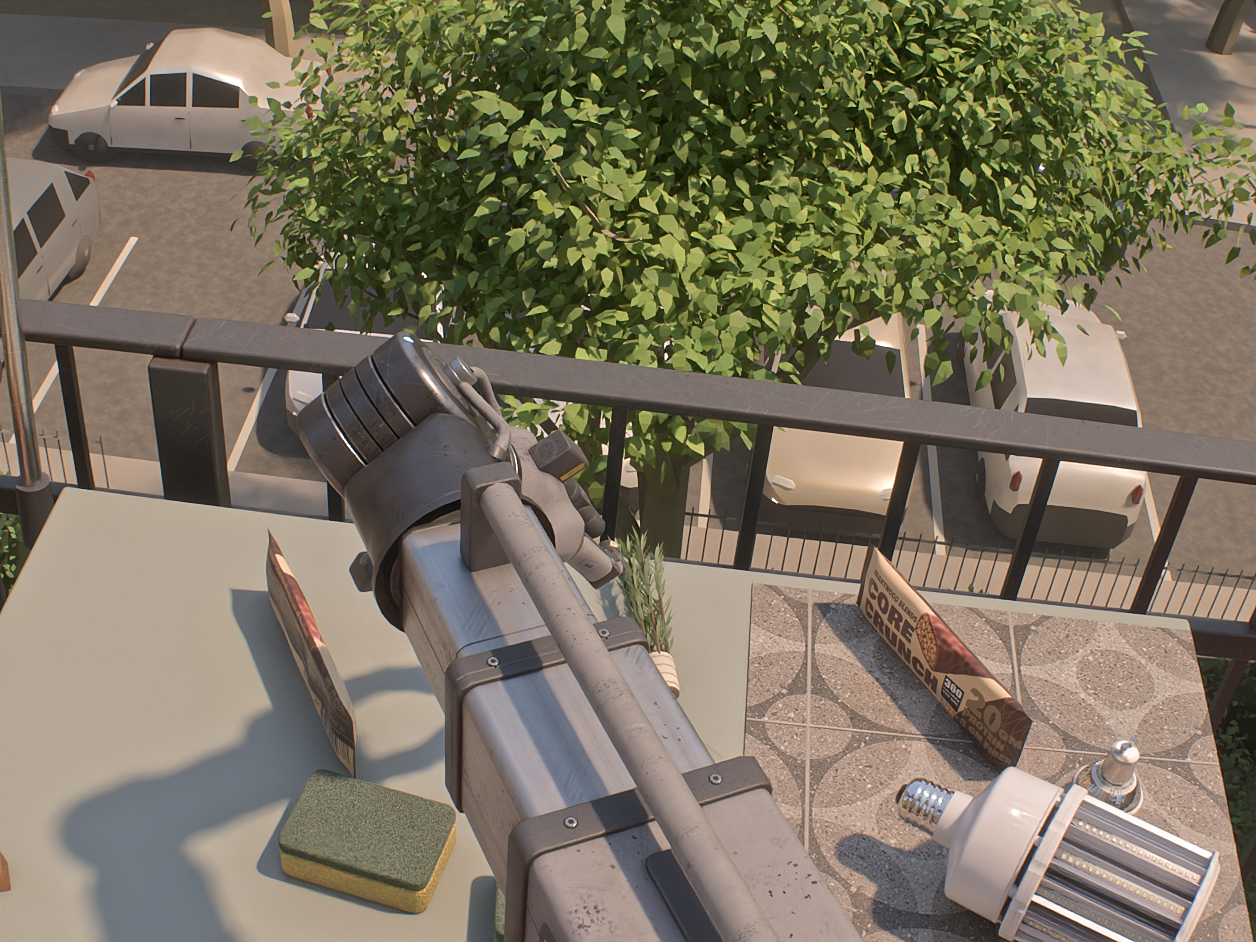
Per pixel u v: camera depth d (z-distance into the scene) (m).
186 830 0.984
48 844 0.963
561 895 0.532
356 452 0.754
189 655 1.097
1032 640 1.177
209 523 1.200
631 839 0.553
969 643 1.169
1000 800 0.935
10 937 0.906
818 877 0.547
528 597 0.662
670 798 0.532
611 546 0.999
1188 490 1.239
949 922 0.979
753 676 1.128
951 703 1.097
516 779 0.580
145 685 1.072
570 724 0.601
